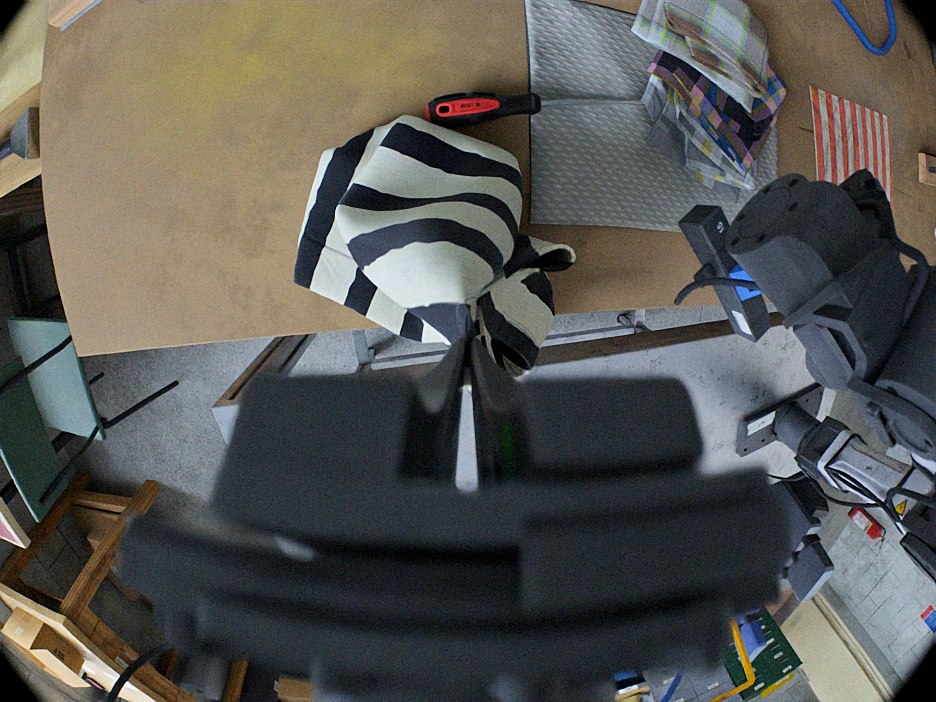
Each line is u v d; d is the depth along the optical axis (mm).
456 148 287
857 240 104
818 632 2371
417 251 193
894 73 278
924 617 1214
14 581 684
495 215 227
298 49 262
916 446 87
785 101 309
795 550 1148
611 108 307
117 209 286
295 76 272
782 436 451
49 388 759
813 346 149
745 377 438
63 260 291
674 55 280
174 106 261
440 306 170
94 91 231
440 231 196
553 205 339
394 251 210
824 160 337
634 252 365
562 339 1213
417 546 54
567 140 317
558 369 399
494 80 294
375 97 290
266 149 294
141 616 1519
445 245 185
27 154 302
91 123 244
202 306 338
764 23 254
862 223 102
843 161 338
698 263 376
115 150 263
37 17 198
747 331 271
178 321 340
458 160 288
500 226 220
